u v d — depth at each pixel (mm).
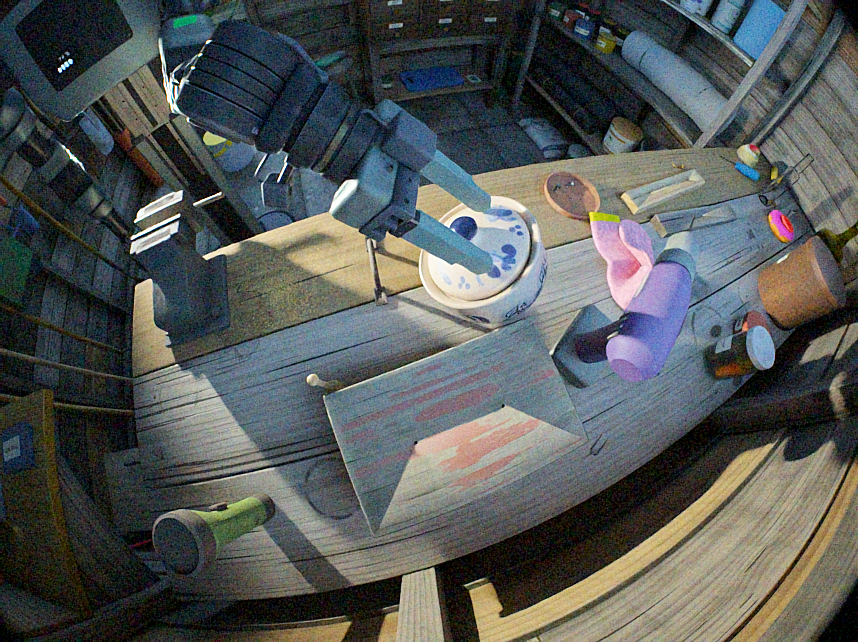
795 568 77
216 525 217
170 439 369
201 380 404
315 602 349
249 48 132
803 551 82
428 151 203
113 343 1168
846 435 126
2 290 502
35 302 726
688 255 250
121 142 1275
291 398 398
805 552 80
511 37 1713
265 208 1578
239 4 3375
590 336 344
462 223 295
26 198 624
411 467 278
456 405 300
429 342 427
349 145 189
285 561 317
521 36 1679
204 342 425
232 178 1680
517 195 523
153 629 235
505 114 1882
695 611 116
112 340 1166
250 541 324
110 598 227
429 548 329
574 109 1306
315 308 445
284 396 399
